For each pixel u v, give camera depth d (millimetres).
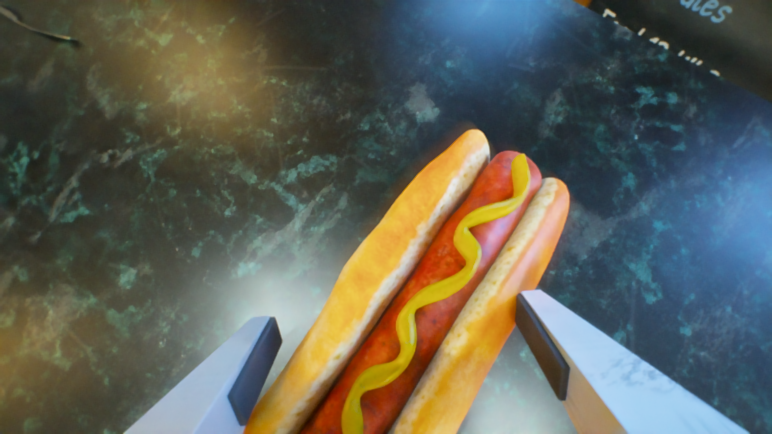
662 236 361
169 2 473
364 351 102
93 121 449
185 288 396
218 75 445
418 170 397
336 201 399
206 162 423
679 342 341
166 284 399
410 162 400
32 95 465
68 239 421
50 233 424
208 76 446
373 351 100
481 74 412
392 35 433
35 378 392
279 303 383
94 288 406
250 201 409
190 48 456
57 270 414
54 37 479
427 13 434
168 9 471
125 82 455
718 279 348
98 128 446
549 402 341
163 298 396
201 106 438
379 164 403
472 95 408
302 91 430
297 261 390
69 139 447
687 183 368
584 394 72
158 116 441
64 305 405
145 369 383
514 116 399
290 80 434
